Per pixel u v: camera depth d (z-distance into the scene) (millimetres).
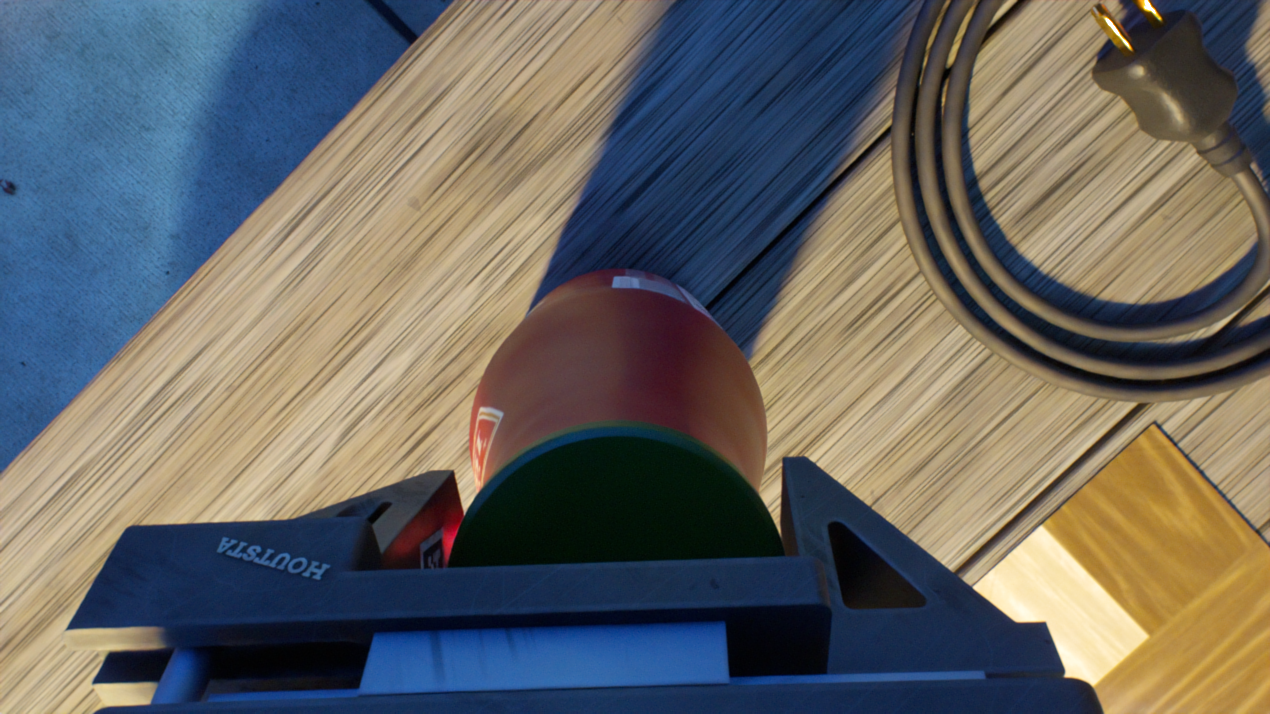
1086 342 360
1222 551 372
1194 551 371
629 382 191
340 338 353
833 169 348
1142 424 365
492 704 100
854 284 354
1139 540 370
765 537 152
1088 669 377
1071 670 377
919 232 346
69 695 370
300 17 1157
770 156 347
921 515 368
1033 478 367
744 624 110
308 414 357
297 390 355
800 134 346
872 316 356
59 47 1156
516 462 150
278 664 118
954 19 335
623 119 344
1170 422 365
